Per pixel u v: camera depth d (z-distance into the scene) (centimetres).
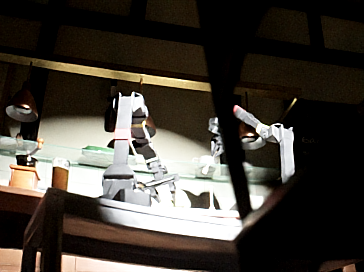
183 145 266.2
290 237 44.0
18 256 134.4
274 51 334.6
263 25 345.9
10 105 185.9
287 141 168.2
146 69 234.5
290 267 165.0
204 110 285.8
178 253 134.0
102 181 119.7
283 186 37.9
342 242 48.8
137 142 158.3
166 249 128.8
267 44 335.6
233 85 56.1
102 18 289.3
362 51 372.4
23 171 140.4
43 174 216.2
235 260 148.1
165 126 268.2
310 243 47.2
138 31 296.2
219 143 190.5
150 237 116.3
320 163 30.3
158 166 168.5
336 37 369.5
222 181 262.4
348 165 30.0
